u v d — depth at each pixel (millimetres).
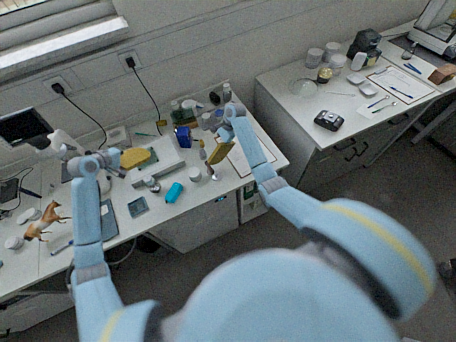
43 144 818
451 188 1795
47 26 854
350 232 330
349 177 1948
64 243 967
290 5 1126
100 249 663
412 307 299
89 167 641
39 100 978
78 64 933
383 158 2012
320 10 1275
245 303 261
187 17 1006
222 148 936
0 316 1117
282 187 738
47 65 922
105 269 643
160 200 1029
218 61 1261
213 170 1081
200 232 1433
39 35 865
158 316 393
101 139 1290
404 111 1167
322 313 247
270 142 1140
